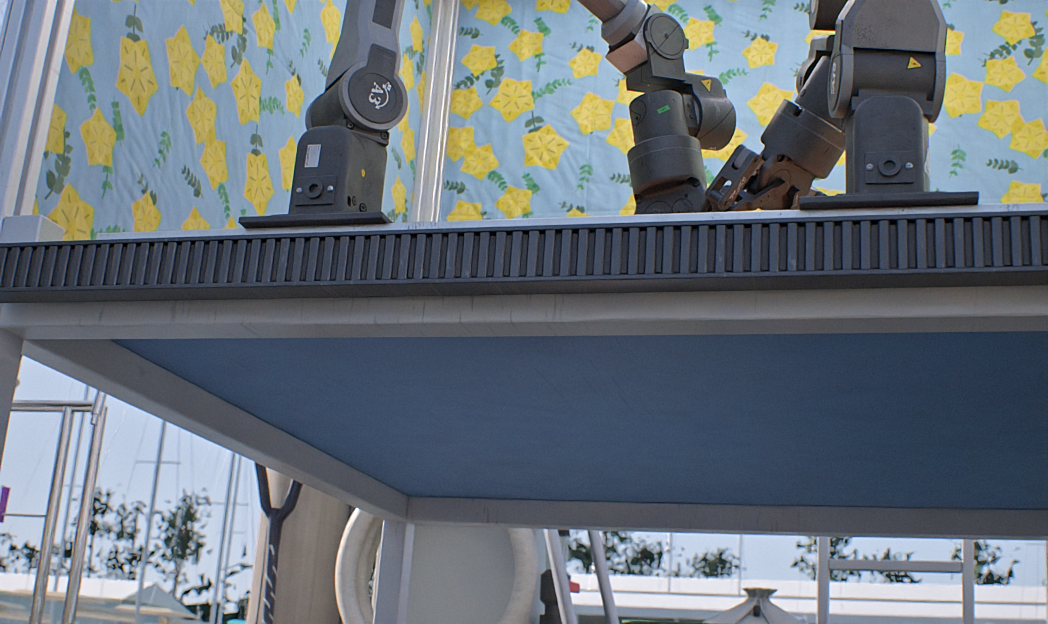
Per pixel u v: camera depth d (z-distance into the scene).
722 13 2.249
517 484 1.903
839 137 1.214
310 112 1.166
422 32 2.309
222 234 1.087
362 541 2.597
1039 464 1.540
